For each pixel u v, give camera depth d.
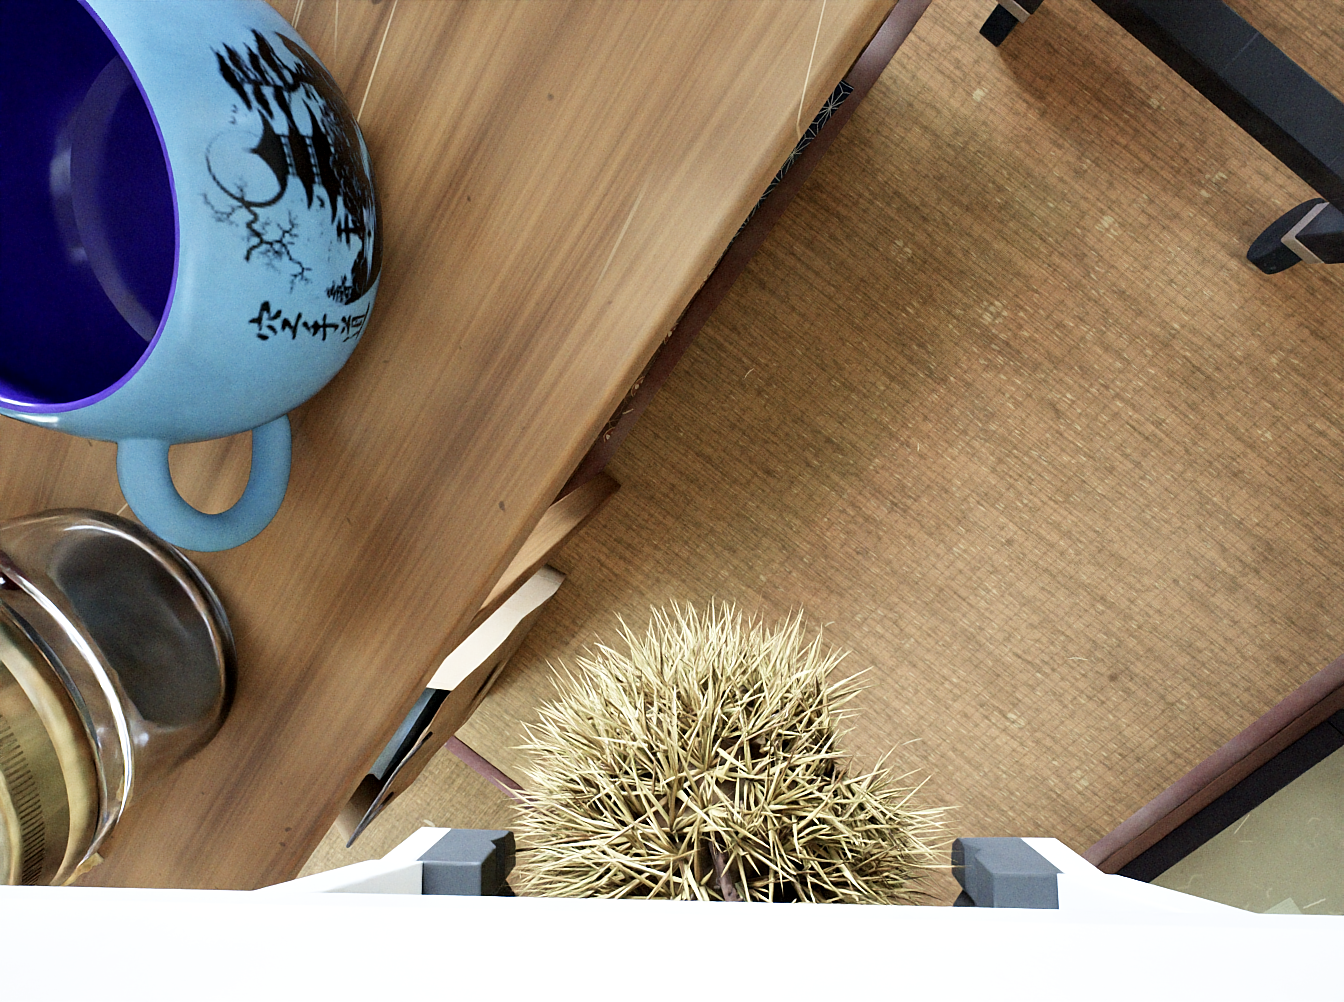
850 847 0.096
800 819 0.102
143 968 0.053
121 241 0.198
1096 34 0.710
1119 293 0.769
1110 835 0.942
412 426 0.203
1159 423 0.796
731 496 0.920
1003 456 0.839
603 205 0.176
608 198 0.175
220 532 0.177
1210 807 0.901
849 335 0.836
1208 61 0.533
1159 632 0.858
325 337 0.164
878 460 0.869
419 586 0.218
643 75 0.166
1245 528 0.808
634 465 0.935
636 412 0.914
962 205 0.776
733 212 0.171
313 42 0.179
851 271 0.816
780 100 0.161
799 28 0.157
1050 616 0.879
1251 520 0.804
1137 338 0.777
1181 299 0.759
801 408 0.871
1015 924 0.060
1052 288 0.780
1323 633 0.822
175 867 0.277
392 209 0.187
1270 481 0.790
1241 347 0.760
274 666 0.238
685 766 0.097
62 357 0.186
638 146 0.170
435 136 0.179
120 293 0.200
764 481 0.905
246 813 0.261
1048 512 0.846
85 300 0.197
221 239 0.135
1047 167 0.750
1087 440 0.816
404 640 0.225
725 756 0.100
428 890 0.099
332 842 1.243
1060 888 0.093
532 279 0.184
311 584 0.226
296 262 0.148
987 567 0.878
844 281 0.821
